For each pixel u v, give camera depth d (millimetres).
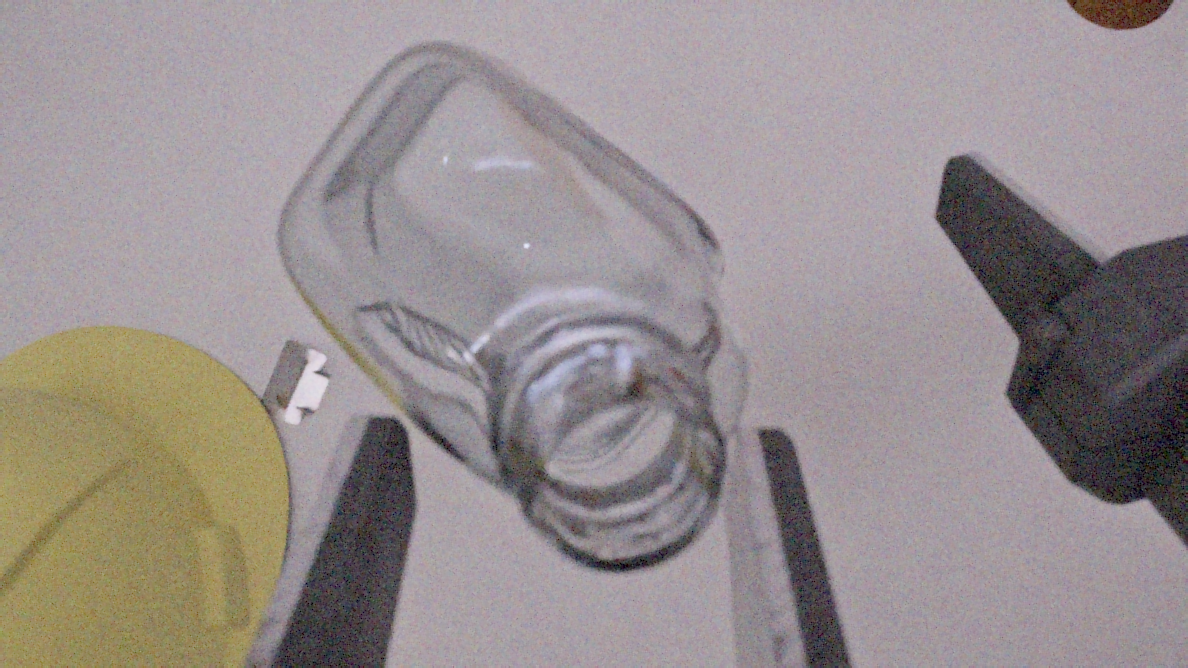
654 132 474
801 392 452
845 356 453
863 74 472
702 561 445
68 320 479
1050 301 207
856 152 467
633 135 474
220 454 448
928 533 440
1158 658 427
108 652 346
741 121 472
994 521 439
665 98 476
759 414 452
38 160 492
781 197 466
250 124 487
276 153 484
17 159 493
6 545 325
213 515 435
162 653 371
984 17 472
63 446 364
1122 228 454
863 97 470
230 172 485
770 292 460
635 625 442
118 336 469
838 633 114
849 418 449
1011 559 436
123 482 385
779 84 474
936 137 465
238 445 452
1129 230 453
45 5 504
